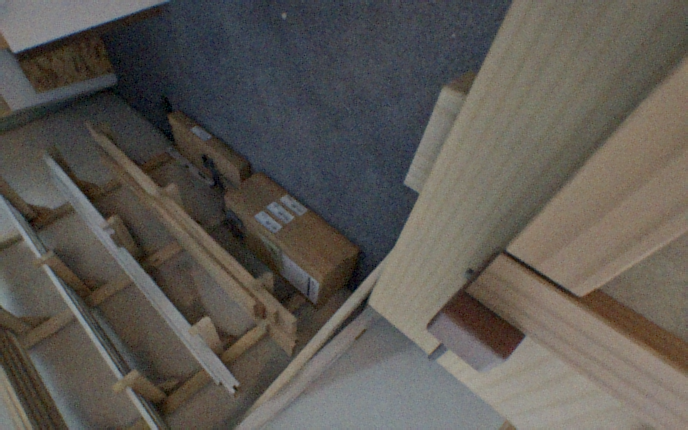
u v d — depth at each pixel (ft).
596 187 0.476
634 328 0.570
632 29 0.487
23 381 4.775
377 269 4.607
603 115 0.564
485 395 1.252
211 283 6.503
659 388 0.575
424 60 2.999
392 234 4.628
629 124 0.414
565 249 0.556
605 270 0.530
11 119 8.910
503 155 0.717
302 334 5.946
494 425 3.660
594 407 0.921
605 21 0.502
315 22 3.591
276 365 5.661
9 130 9.028
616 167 0.447
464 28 2.640
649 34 0.479
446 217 0.918
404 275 1.195
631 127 0.414
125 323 6.079
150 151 8.541
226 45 4.903
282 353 5.768
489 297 0.733
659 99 0.384
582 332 0.619
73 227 7.257
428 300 1.177
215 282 6.514
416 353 4.783
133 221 7.334
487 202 0.805
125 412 5.289
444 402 4.069
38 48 2.318
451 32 2.721
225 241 7.031
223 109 5.992
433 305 1.173
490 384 1.193
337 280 5.707
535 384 1.033
